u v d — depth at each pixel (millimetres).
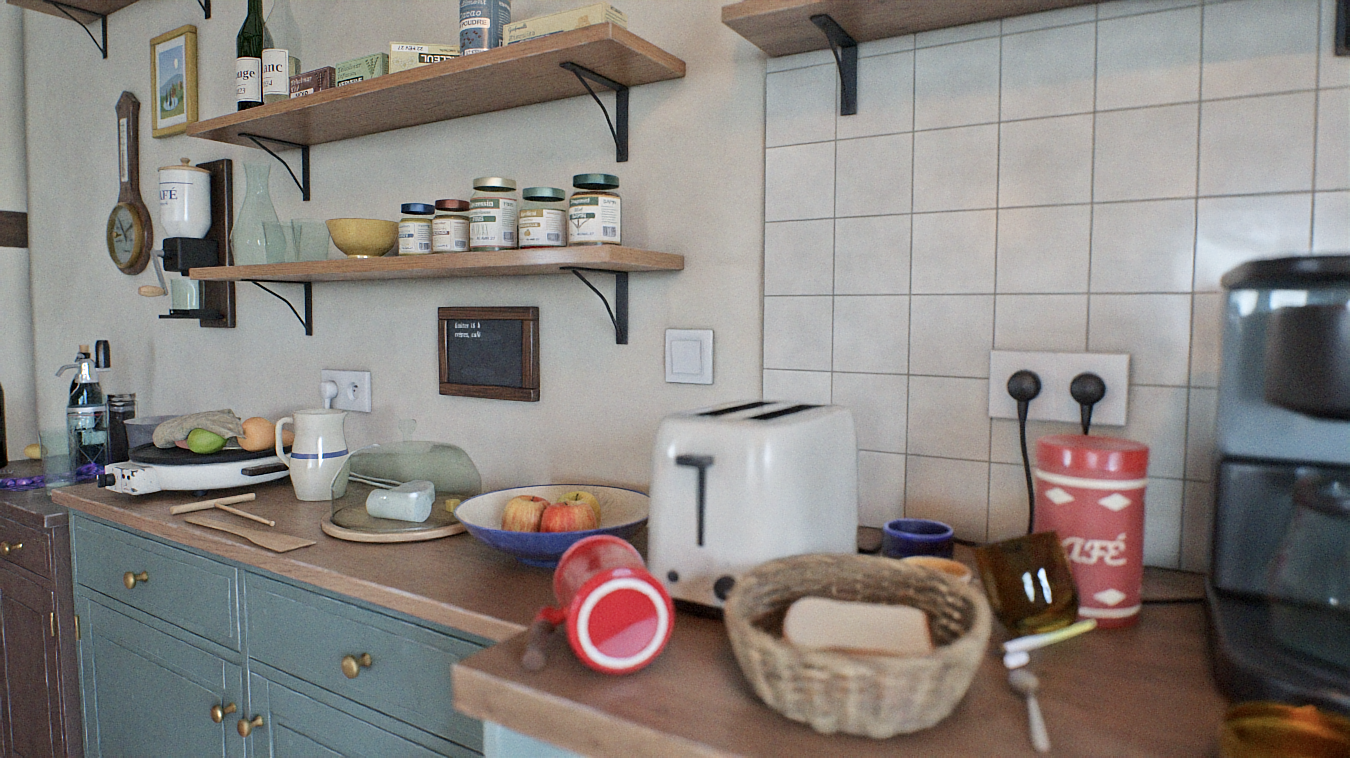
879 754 518
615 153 1287
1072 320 943
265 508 1365
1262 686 549
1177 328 886
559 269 1233
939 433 1032
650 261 1144
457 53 1332
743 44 1158
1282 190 828
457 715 947
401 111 1419
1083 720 560
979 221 992
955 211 1007
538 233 1195
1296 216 823
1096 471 723
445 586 981
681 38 1212
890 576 711
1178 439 891
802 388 1129
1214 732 541
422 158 1524
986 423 1001
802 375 1128
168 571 1301
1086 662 657
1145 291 901
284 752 1155
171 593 1300
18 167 2489
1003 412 979
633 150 1268
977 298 999
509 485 1448
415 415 1571
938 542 811
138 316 2149
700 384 1226
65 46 2317
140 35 2075
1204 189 866
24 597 1649
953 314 1015
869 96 1057
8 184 2468
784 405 897
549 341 1380
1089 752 518
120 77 2143
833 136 1086
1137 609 741
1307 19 808
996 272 985
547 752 734
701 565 749
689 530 755
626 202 1280
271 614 1145
